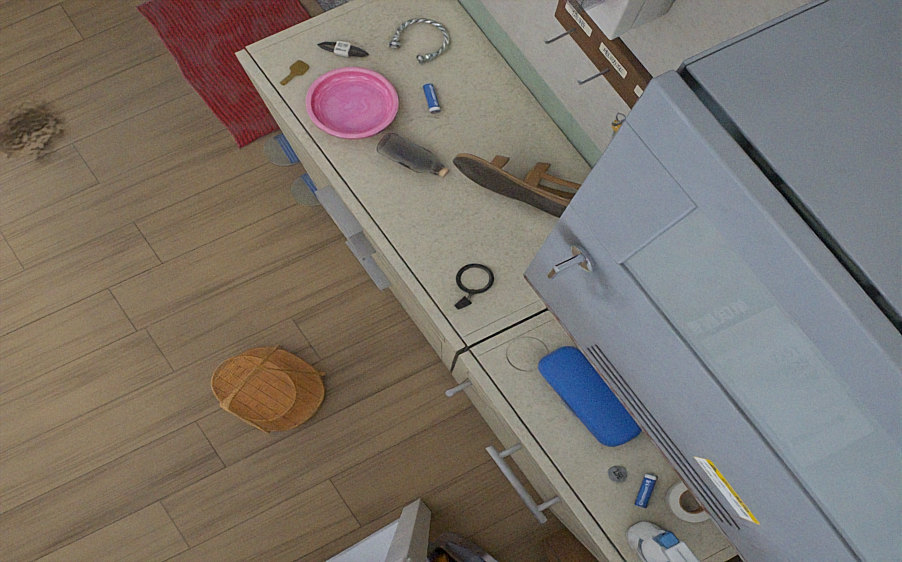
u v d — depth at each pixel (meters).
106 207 2.091
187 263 2.062
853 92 0.334
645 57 0.804
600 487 1.040
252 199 2.101
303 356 2.014
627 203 0.449
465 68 1.164
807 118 0.331
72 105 2.150
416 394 1.997
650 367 0.637
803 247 0.320
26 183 2.102
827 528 0.506
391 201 1.119
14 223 2.079
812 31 0.339
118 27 2.200
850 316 0.316
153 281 2.051
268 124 2.136
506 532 1.930
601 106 0.973
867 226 0.321
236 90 2.156
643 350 0.622
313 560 1.912
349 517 1.933
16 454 1.955
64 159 2.118
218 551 1.913
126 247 2.069
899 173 0.326
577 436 1.053
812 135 0.329
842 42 0.339
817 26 0.340
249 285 2.051
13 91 2.157
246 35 2.193
